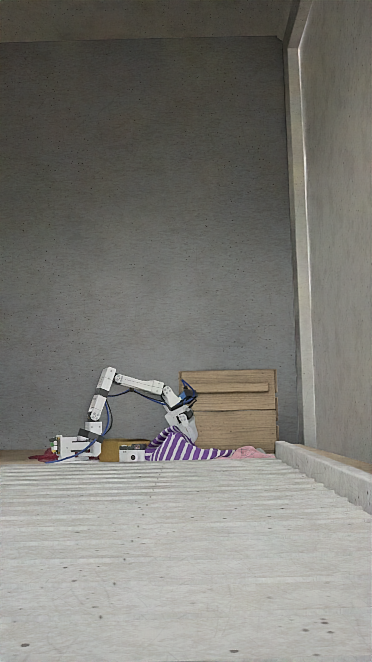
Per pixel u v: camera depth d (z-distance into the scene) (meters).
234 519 0.681
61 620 0.367
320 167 2.668
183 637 0.337
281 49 3.184
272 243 3.083
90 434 1.803
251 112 3.151
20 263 3.080
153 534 0.613
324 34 2.524
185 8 2.965
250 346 3.032
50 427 2.998
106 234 3.092
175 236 3.089
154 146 3.136
